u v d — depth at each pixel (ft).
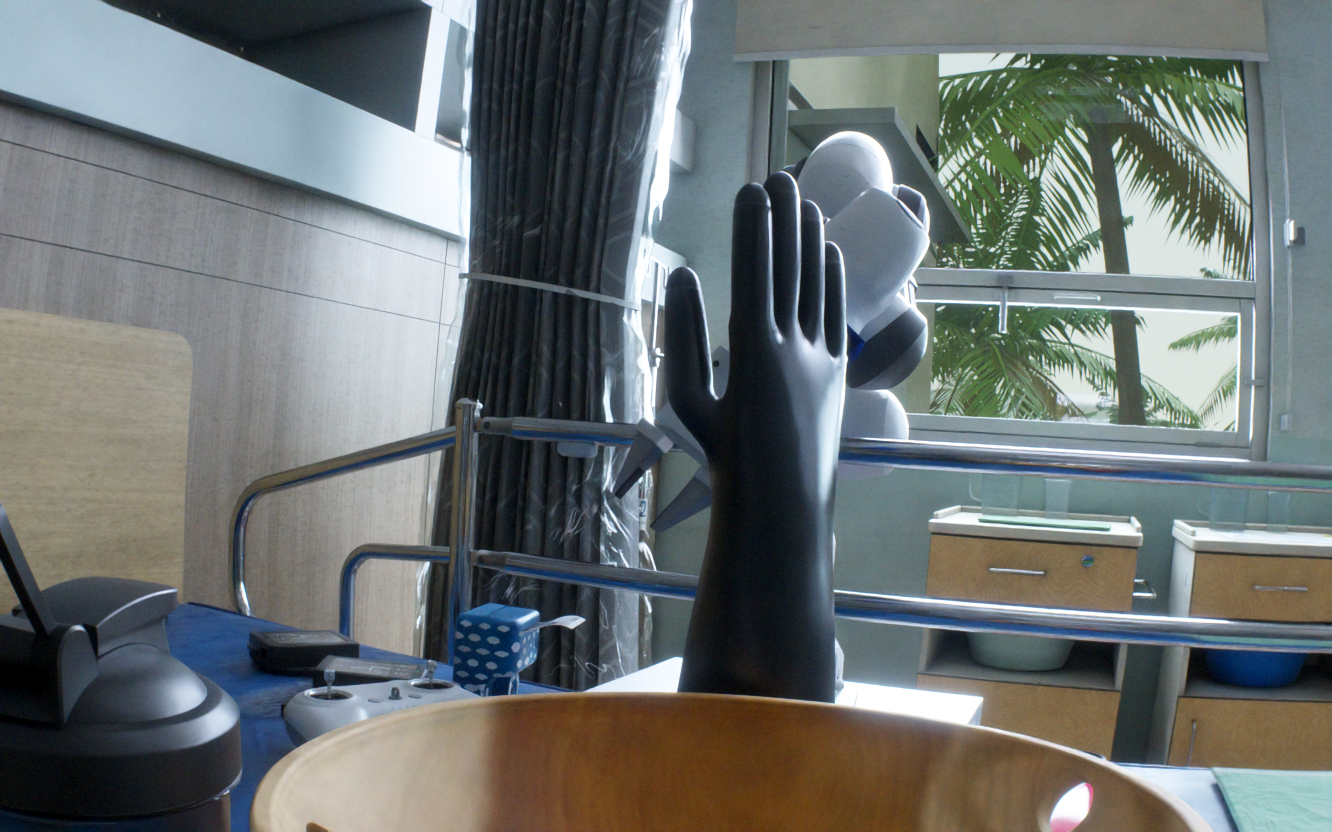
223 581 4.978
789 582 1.887
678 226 10.050
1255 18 7.756
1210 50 7.905
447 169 6.393
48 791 0.619
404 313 6.306
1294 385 7.679
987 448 2.957
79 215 4.032
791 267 1.979
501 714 1.587
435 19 6.131
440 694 2.443
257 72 4.805
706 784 1.632
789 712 1.707
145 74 4.142
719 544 1.917
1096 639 2.786
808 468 1.943
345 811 1.228
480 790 1.476
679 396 1.954
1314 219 7.647
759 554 1.883
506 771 1.531
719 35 10.000
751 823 1.581
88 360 3.729
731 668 1.859
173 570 4.183
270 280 5.217
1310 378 7.620
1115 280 8.531
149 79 4.168
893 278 2.887
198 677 0.832
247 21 6.274
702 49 10.064
